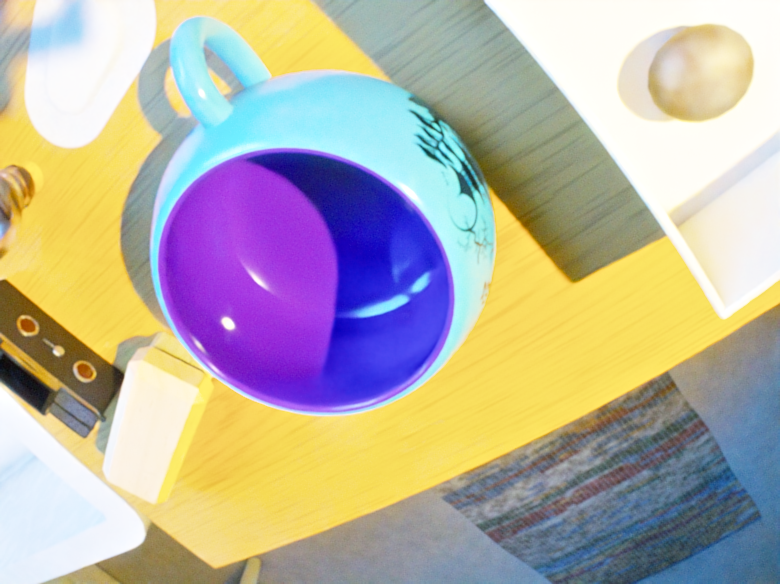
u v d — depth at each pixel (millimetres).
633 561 1699
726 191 205
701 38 165
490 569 1759
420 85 203
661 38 182
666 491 1528
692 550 1664
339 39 198
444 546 1712
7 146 227
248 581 1755
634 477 1506
